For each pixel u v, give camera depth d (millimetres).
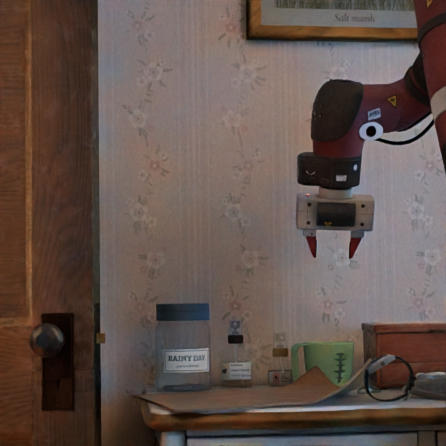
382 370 2014
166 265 2181
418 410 1745
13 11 1858
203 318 2054
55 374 1797
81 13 1822
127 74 2192
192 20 2217
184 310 2037
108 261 2165
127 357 2160
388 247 2246
